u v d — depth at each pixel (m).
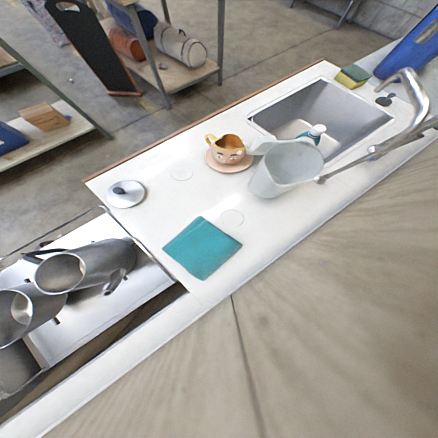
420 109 0.186
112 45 1.193
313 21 2.030
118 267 0.332
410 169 0.329
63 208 1.270
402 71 0.204
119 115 1.558
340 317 0.132
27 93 1.642
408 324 0.101
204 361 0.180
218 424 0.114
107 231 0.435
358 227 0.244
